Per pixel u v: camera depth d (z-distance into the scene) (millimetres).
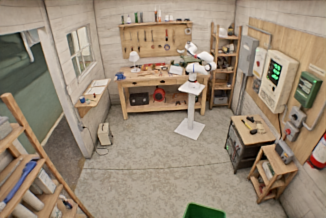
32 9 1273
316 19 1231
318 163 1159
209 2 2864
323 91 1219
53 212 1219
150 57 3381
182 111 3641
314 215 1320
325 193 1218
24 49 2403
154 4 2837
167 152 2704
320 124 1263
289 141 1714
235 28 3076
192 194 2070
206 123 3288
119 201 1976
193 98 2777
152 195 2069
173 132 3100
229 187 2117
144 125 3279
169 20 2921
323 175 1238
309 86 1299
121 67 3431
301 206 1472
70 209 1381
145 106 3384
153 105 3408
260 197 1799
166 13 2942
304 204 1435
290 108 1698
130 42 3164
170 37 3171
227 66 3416
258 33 2248
